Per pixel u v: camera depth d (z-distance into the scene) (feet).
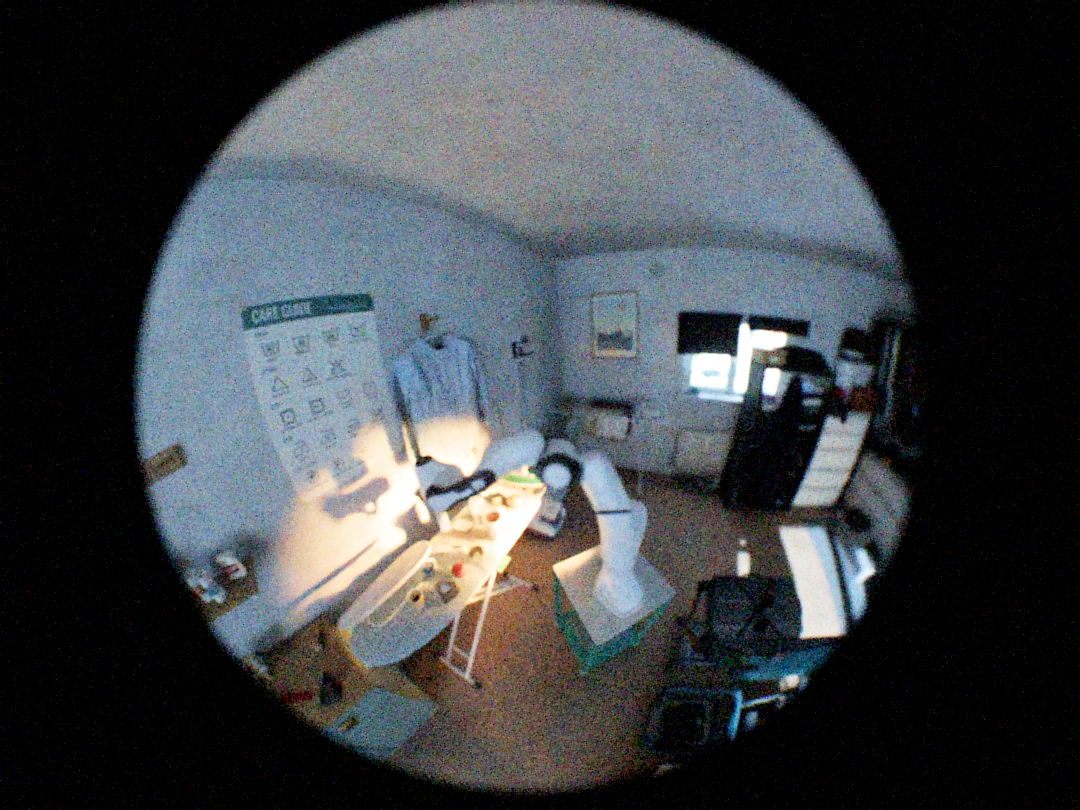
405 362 2.839
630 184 2.675
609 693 2.024
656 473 8.098
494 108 1.237
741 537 4.484
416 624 1.783
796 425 3.716
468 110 1.213
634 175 2.411
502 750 1.060
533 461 2.103
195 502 0.658
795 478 4.360
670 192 2.713
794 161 0.859
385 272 2.639
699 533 5.135
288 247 1.458
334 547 2.101
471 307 4.251
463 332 4.136
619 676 2.316
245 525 1.147
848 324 3.098
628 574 2.097
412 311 3.133
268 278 1.360
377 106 0.836
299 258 1.612
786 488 4.845
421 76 0.680
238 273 1.039
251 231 1.012
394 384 2.834
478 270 4.294
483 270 4.425
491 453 2.108
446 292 3.664
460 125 1.404
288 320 1.662
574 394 8.931
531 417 6.851
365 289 2.437
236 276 1.028
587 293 7.473
